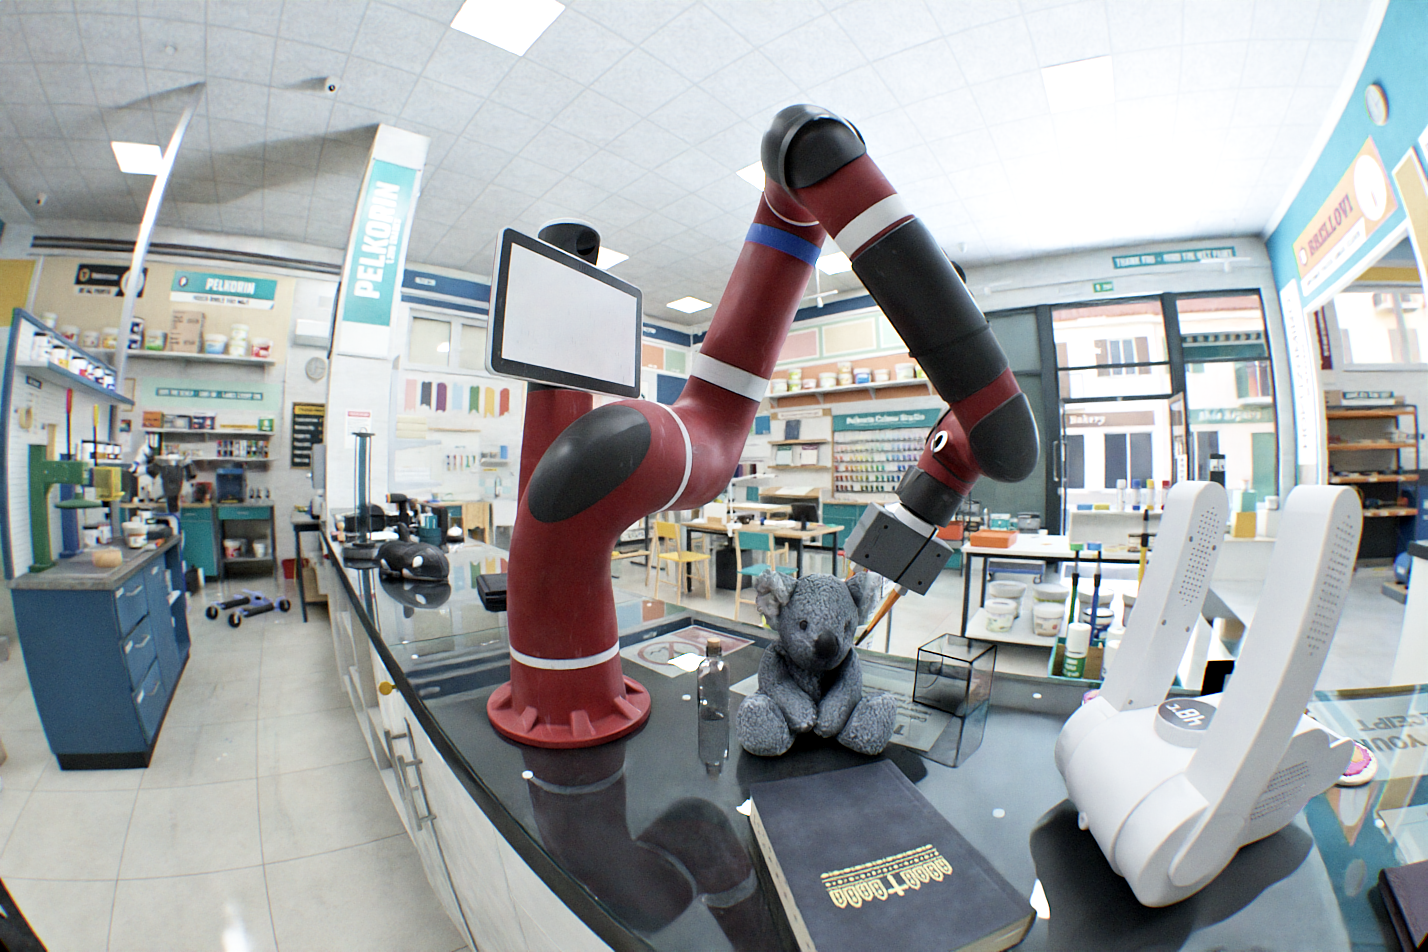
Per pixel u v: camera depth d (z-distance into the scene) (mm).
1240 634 2165
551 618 487
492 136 3512
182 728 1248
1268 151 2033
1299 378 2978
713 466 600
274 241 4345
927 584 642
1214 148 2397
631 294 644
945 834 262
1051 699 504
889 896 212
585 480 464
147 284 3069
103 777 663
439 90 2782
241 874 703
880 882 226
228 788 1050
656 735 513
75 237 2101
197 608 2740
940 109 3134
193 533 3372
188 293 3530
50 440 855
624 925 232
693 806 379
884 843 264
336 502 2957
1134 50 1847
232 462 4119
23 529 646
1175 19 1412
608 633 533
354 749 1636
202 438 3811
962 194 4408
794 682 509
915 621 3833
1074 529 2809
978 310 441
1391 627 1128
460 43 2352
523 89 2974
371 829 1170
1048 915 188
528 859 313
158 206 1703
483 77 2753
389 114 2897
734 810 373
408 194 3264
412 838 1095
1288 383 3266
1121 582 4167
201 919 455
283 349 4602
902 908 200
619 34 2521
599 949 288
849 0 2169
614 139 3780
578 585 492
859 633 2245
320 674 2281
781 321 625
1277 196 2506
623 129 3644
